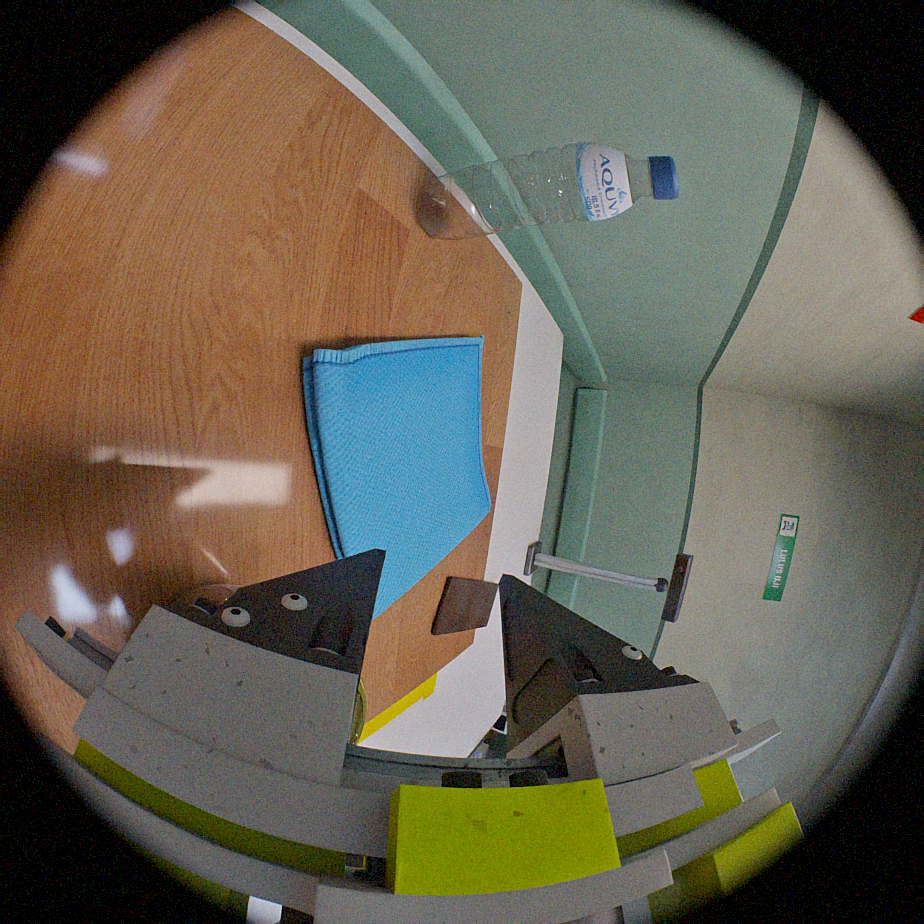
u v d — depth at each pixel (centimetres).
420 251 26.3
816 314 42.4
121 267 8.8
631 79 17.4
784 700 79.3
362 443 21.6
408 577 27.6
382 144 19.7
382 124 19.0
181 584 13.3
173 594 12.9
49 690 5.6
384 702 29.3
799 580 86.2
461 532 34.8
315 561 21.4
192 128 8.6
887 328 31.2
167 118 7.1
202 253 12.0
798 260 32.3
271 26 8.0
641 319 73.1
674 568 51.7
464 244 31.8
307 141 14.6
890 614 57.2
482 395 39.3
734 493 103.9
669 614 50.6
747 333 62.2
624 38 12.7
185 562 13.6
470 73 20.8
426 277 27.6
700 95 15.8
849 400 71.2
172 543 13.0
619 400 128.4
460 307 32.9
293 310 17.6
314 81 12.8
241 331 15.1
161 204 9.3
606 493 129.2
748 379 89.7
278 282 16.3
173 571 13.0
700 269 46.6
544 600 10.5
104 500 9.9
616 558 125.3
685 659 106.2
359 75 19.5
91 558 9.2
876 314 30.5
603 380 127.1
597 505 130.7
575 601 131.9
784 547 91.1
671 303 61.6
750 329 59.9
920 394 40.4
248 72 9.1
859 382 57.1
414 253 25.7
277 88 11.1
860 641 64.3
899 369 39.1
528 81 21.0
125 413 10.5
